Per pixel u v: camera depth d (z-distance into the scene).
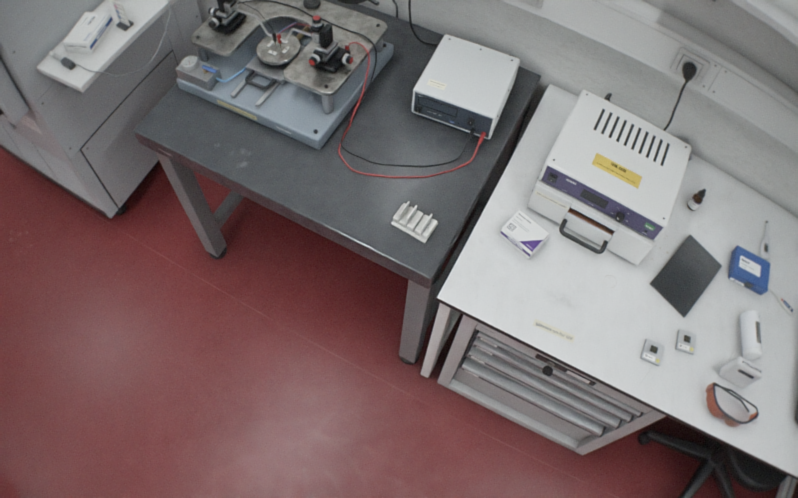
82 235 2.187
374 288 2.118
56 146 1.716
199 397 1.919
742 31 1.107
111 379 1.931
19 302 2.046
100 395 1.902
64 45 1.410
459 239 2.216
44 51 1.422
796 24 0.776
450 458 1.852
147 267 2.132
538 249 1.355
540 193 1.317
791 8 0.772
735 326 1.274
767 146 1.323
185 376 1.950
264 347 2.007
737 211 1.427
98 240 2.179
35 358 1.947
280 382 1.953
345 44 1.395
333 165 1.411
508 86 1.420
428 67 1.437
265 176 1.393
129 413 1.880
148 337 2.008
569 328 1.268
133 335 2.009
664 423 1.904
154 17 1.506
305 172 1.400
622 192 1.218
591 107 1.326
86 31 1.413
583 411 1.497
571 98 1.576
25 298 2.054
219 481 1.794
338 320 2.060
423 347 2.023
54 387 1.903
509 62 1.456
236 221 2.229
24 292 2.066
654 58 1.255
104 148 1.892
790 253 1.373
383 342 2.028
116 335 2.006
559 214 1.340
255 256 2.164
